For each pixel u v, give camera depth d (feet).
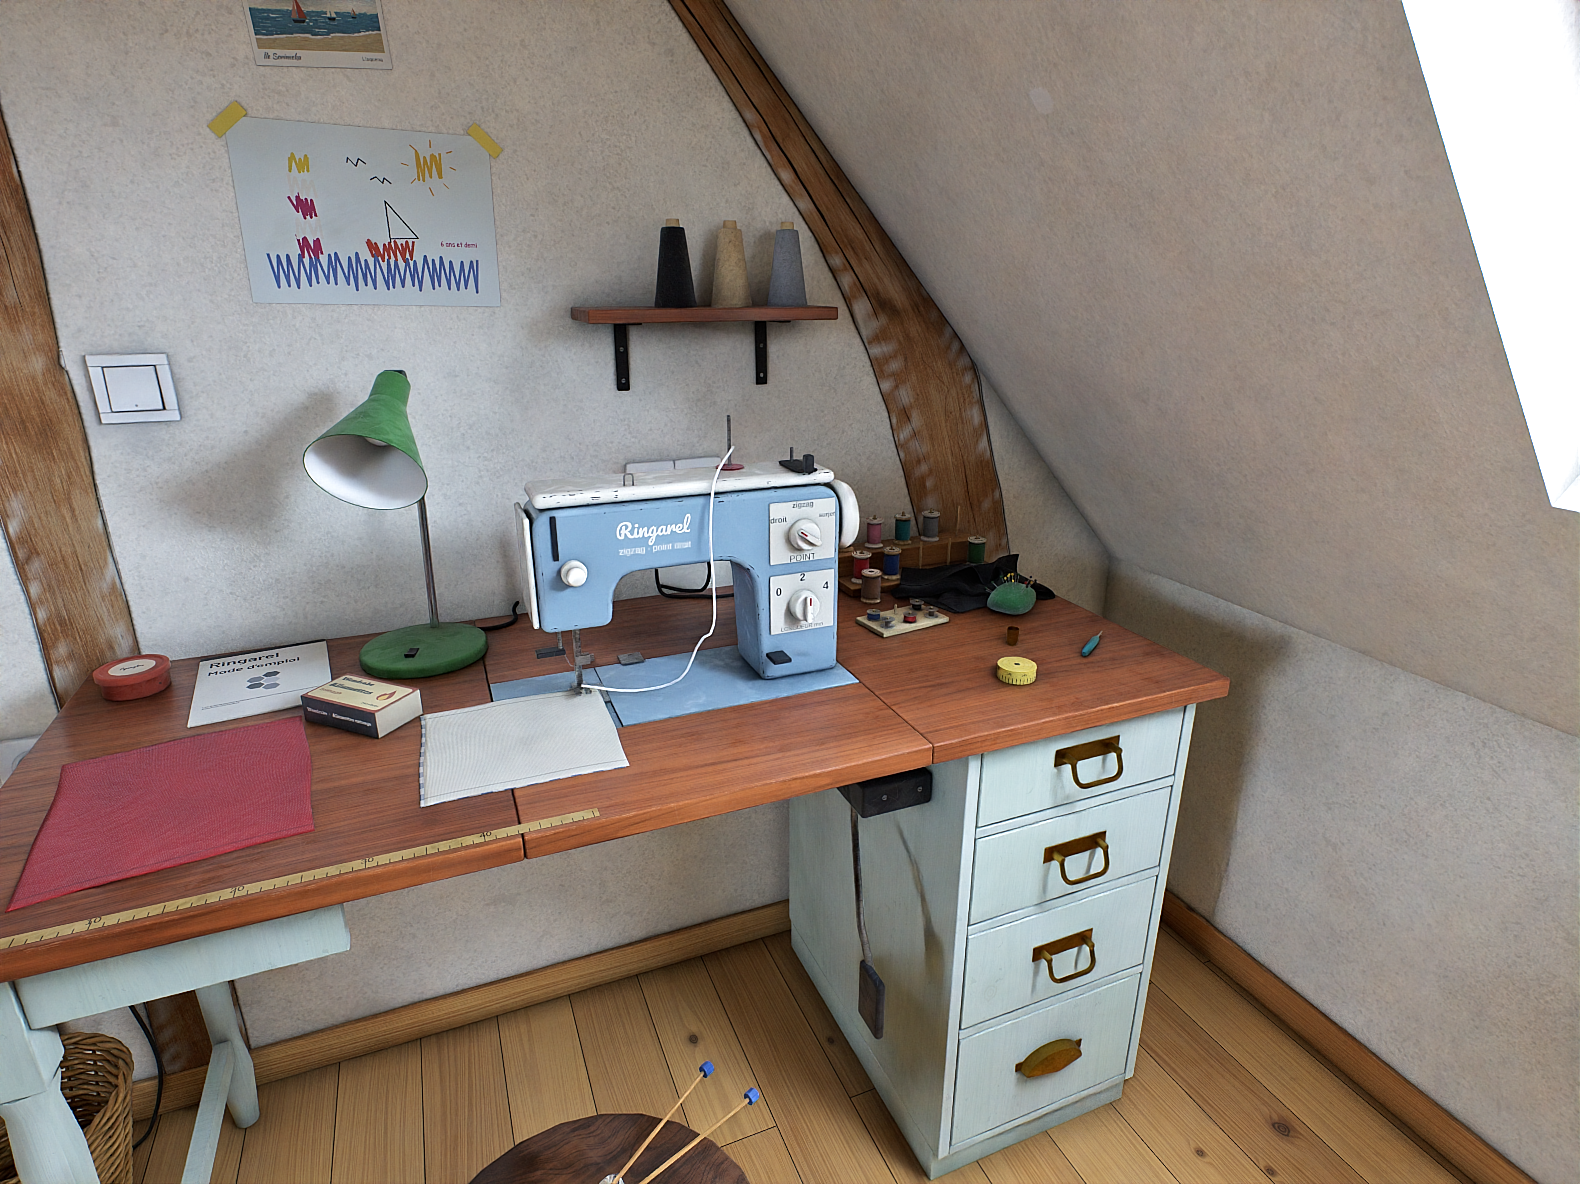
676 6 3.884
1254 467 3.754
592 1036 4.954
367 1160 4.256
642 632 4.130
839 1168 4.221
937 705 3.426
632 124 3.970
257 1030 4.586
